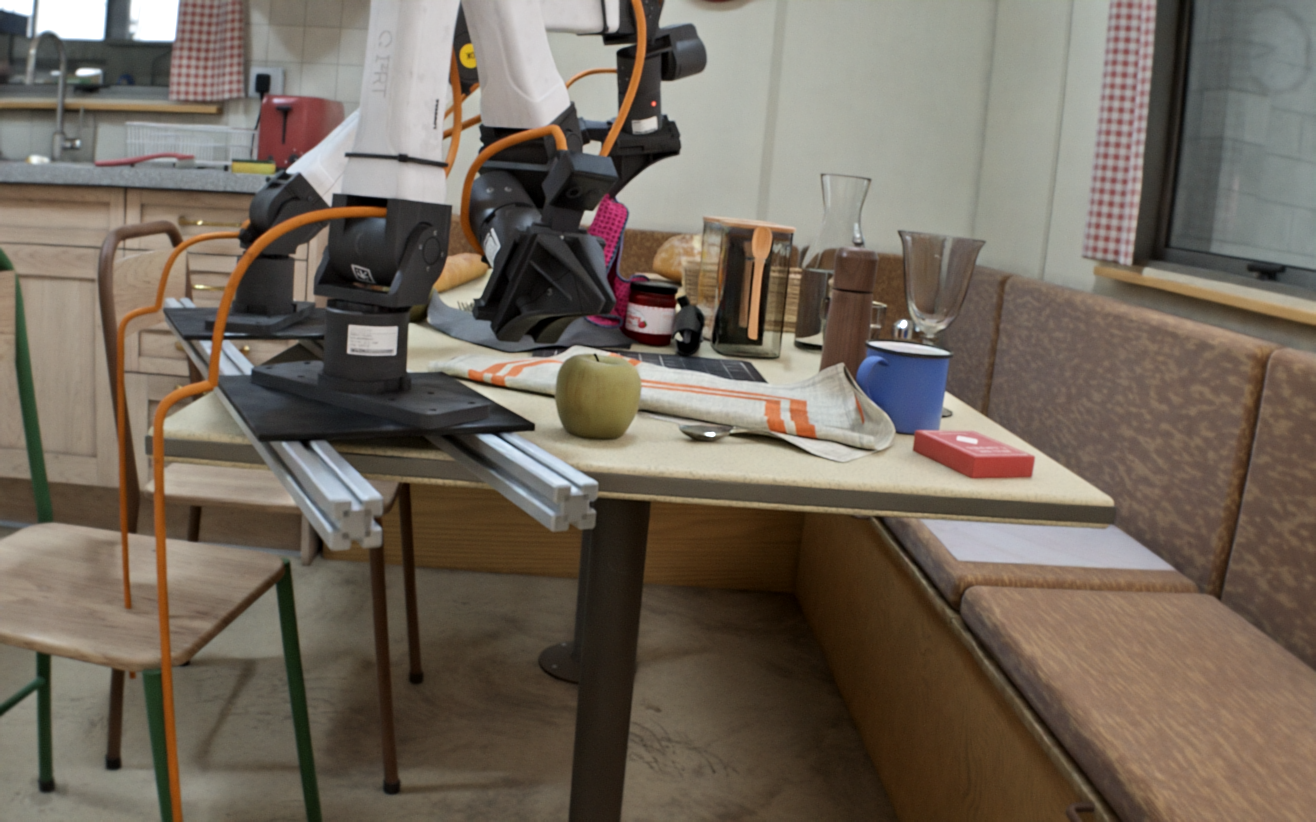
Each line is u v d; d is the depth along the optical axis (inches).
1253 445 58.20
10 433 95.73
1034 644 50.81
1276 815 35.32
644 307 56.57
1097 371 79.22
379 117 30.13
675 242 81.74
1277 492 55.24
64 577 46.84
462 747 70.75
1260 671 48.62
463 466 32.38
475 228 35.72
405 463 32.26
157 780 40.54
